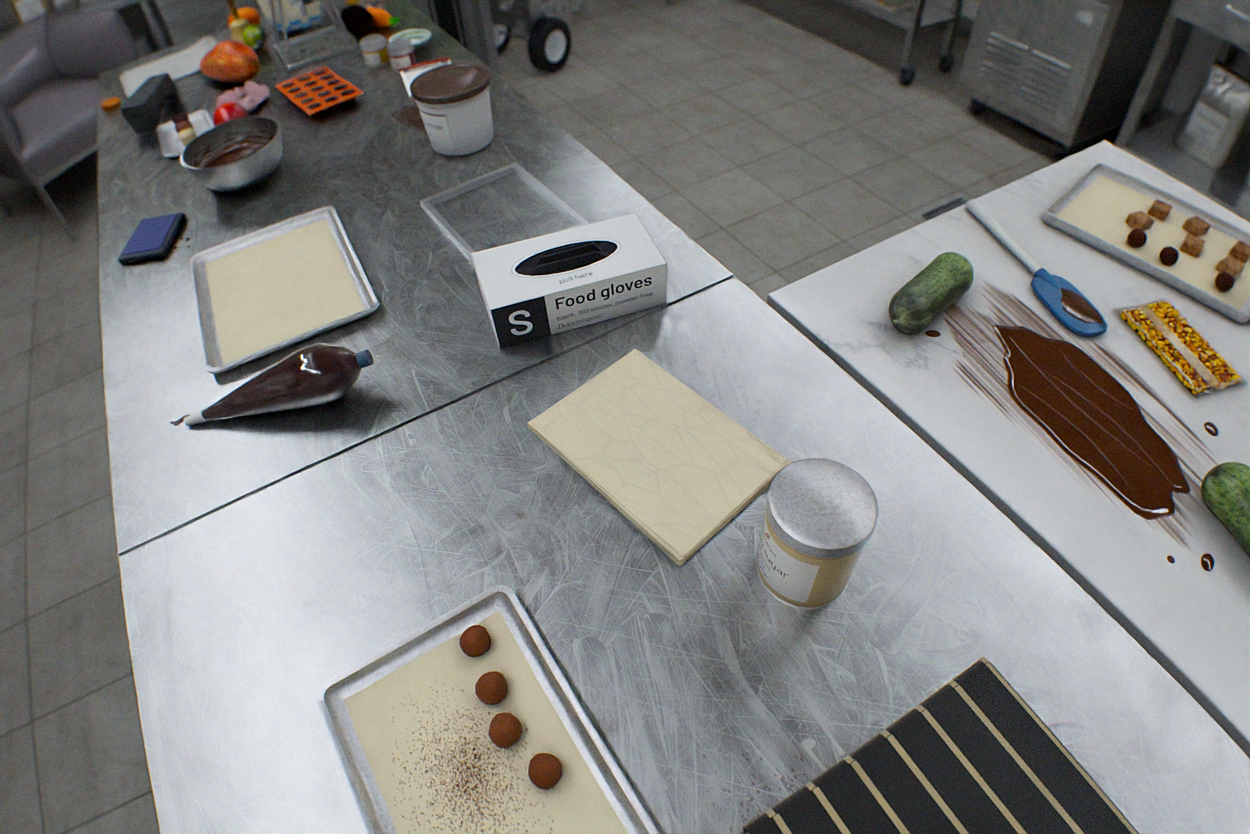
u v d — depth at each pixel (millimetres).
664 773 526
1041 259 893
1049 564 614
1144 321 796
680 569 638
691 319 856
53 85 2712
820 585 572
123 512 718
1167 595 583
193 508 716
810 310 853
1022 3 2432
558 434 740
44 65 2774
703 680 571
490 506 696
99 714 1456
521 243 872
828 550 525
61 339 2338
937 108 2978
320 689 570
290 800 525
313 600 640
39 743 1410
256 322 902
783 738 537
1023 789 447
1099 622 574
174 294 964
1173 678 535
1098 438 699
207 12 3015
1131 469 671
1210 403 719
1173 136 2409
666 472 699
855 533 528
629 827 500
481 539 672
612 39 3647
